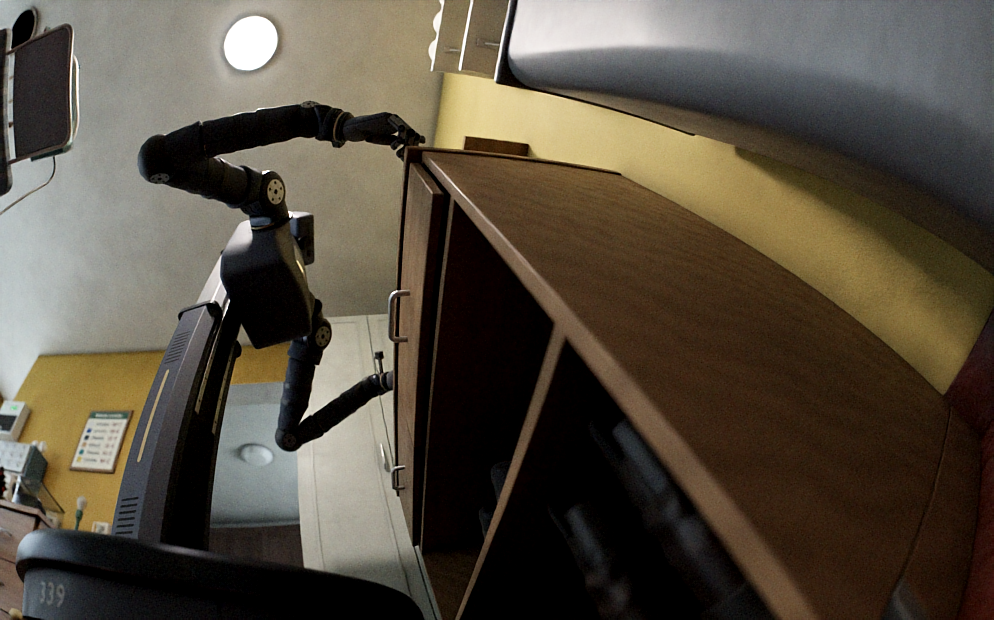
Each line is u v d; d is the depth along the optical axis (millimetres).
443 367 561
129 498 325
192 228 1822
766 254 467
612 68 241
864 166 125
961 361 207
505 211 361
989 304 172
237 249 773
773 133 172
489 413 659
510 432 715
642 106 302
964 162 63
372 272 2474
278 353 2393
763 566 101
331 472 1290
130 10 960
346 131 616
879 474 133
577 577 758
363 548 1073
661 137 630
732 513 118
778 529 109
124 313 1835
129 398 1677
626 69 229
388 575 1014
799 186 403
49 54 237
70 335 1659
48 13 576
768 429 158
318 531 1077
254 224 846
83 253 1500
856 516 111
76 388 1529
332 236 2235
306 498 1171
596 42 242
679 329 227
